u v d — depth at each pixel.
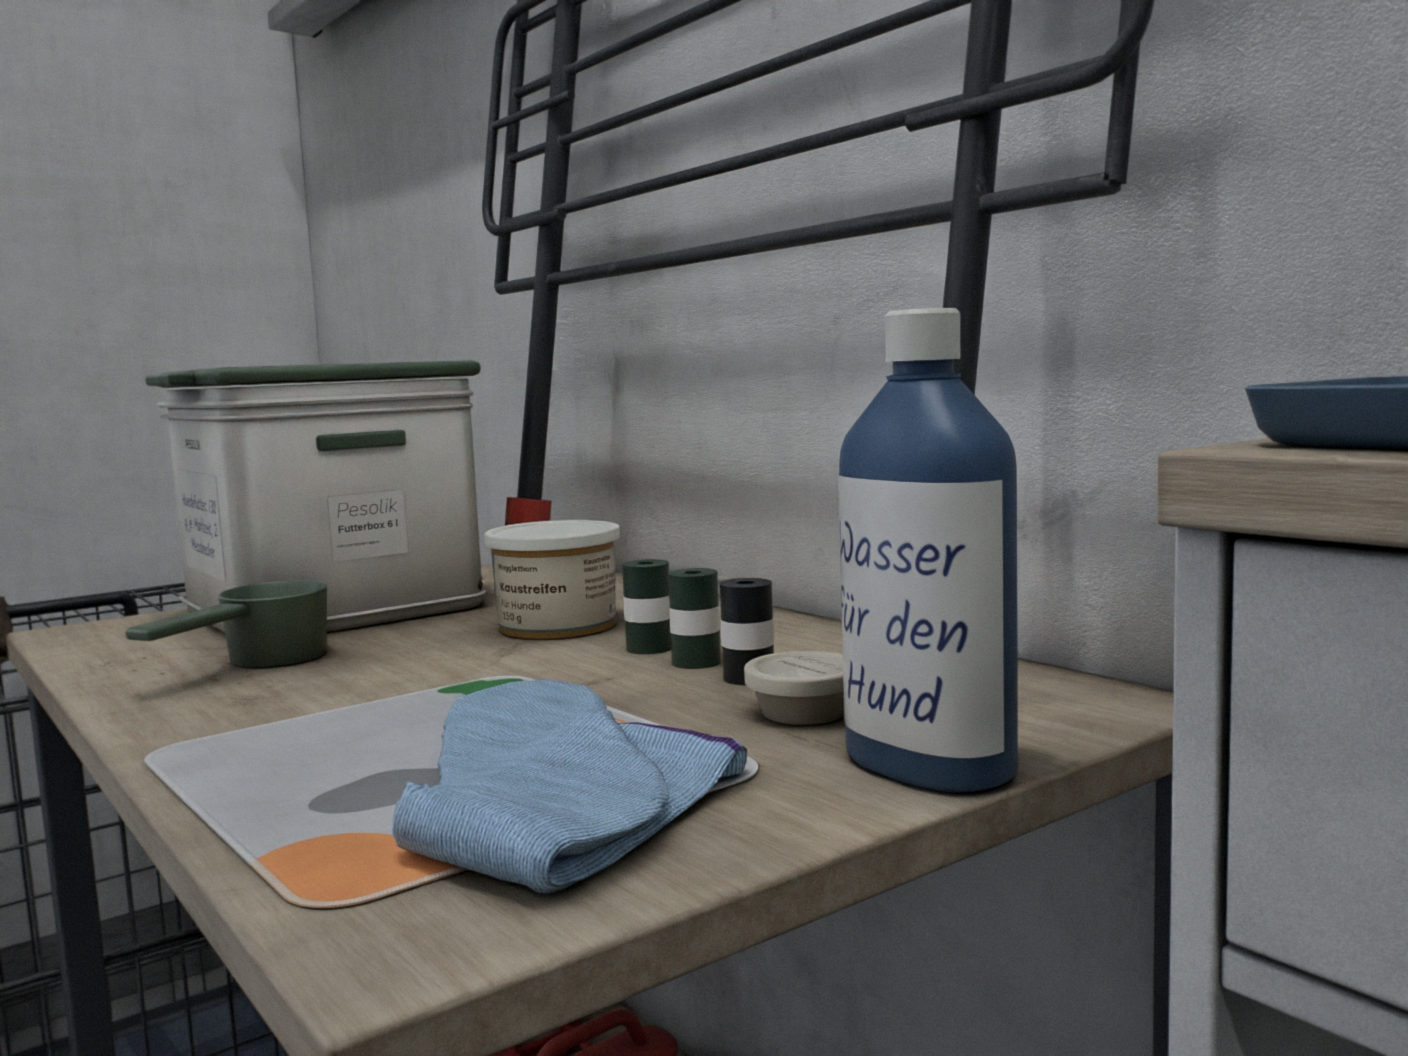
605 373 1.115
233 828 0.503
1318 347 0.581
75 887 0.969
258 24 1.661
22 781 1.563
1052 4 0.681
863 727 0.542
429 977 0.374
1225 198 0.611
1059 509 0.716
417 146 1.395
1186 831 0.360
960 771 0.508
